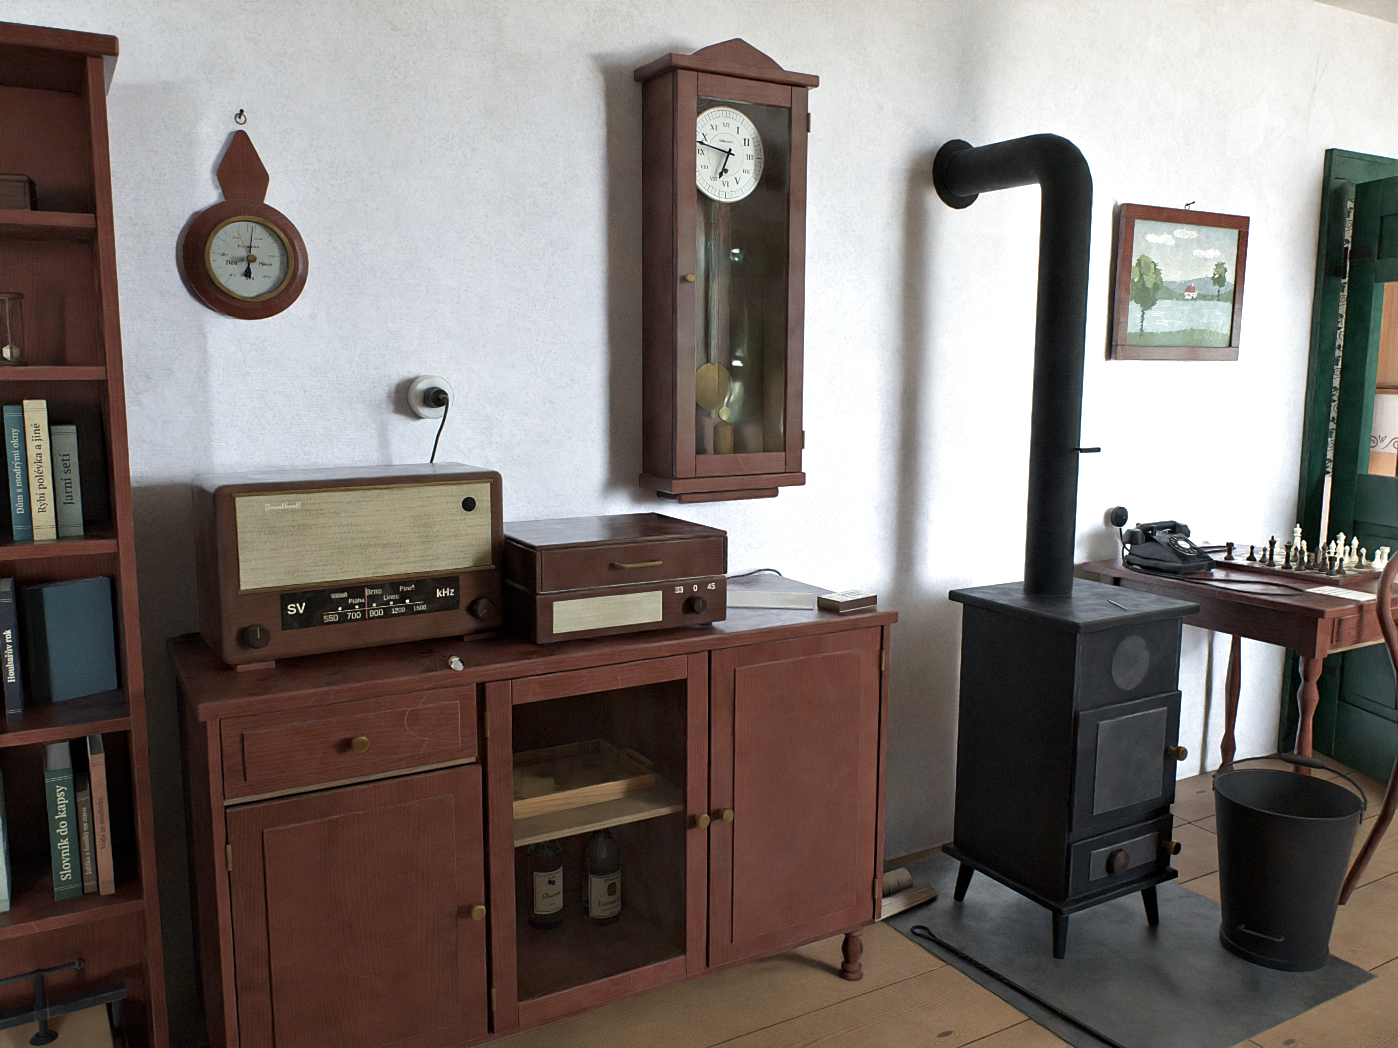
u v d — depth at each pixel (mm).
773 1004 2290
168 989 2094
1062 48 2908
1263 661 3685
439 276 2180
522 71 2210
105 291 1657
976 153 2668
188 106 1927
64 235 1743
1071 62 2930
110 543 1708
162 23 1892
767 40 2473
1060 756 2406
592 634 1987
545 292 2291
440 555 1932
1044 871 2467
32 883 1844
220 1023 1766
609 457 2410
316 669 1807
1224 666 3583
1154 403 3258
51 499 1702
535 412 2313
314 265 2063
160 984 1819
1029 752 2482
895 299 2740
